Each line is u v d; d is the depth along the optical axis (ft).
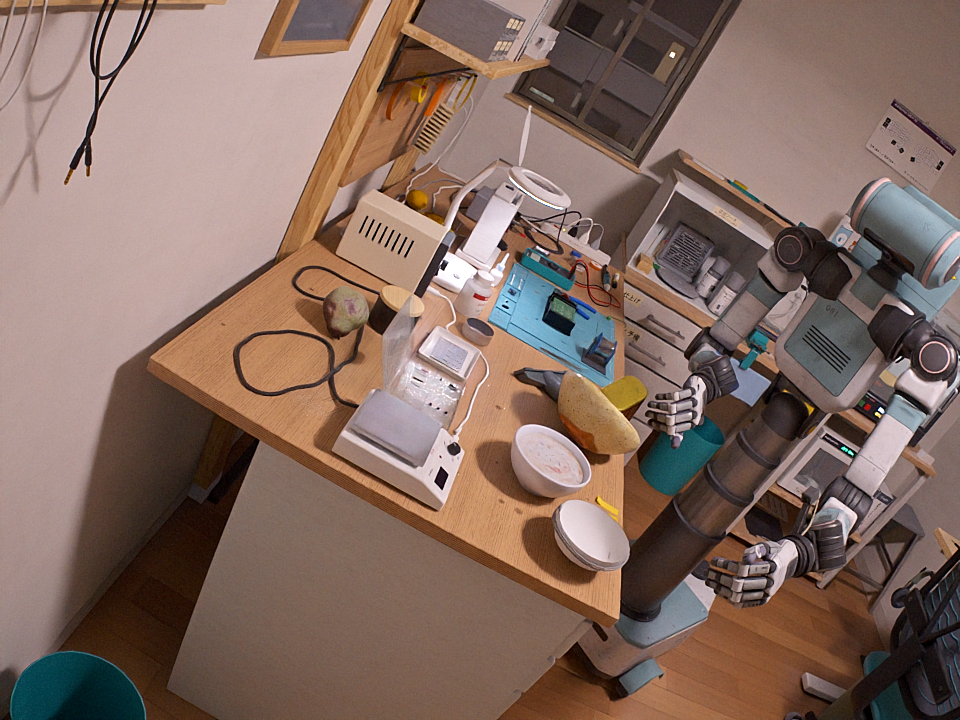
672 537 5.401
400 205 4.503
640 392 4.053
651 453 9.206
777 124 8.521
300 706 3.749
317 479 3.010
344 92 3.878
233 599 3.458
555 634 3.135
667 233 8.812
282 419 2.984
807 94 8.279
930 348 3.999
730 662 6.905
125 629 4.179
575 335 5.307
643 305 7.847
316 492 3.041
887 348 4.217
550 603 3.060
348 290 3.693
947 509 8.824
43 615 3.304
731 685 6.602
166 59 2.000
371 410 3.066
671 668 6.442
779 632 7.763
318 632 3.429
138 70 1.888
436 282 4.854
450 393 3.818
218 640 3.639
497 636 3.204
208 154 2.698
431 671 3.393
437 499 2.953
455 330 4.444
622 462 4.115
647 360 8.101
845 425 8.828
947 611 4.750
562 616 3.081
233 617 3.521
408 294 4.062
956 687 4.228
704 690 6.373
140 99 1.993
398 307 3.875
